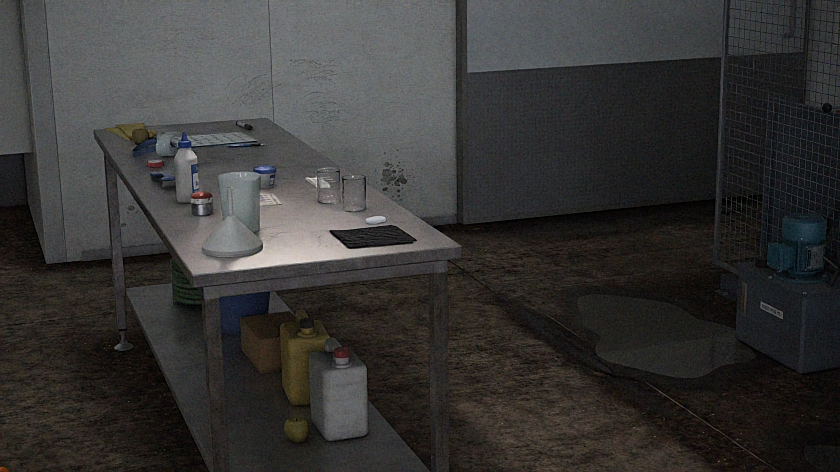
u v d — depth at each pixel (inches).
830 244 215.26
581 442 173.41
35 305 235.24
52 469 167.59
